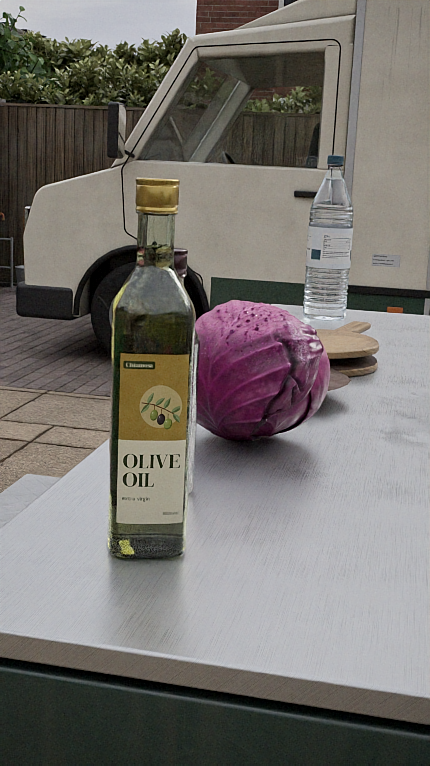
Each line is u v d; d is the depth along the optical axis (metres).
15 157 9.683
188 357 0.688
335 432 1.094
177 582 0.683
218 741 0.586
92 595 0.656
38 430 4.638
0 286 9.645
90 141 9.485
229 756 0.586
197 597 0.661
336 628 0.626
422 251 5.463
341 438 1.070
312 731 0.571
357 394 1.285
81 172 9.568
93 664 0.593
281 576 0.701
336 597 0.671
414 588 0.691
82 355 6.467
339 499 0.871
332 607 0.655
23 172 9.699
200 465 0.951
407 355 1.578
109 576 0.688
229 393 0.965
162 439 0.696
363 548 0.761
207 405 0.982
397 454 1.019
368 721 0.568
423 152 5.351
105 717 0.599
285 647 0.598
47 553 0.722
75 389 5.507
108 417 4.930
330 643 0.605
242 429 0.984
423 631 0.627
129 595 0.659
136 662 0.586
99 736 0.603
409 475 0.950
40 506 0.819
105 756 0.605
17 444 4.399
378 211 5.469
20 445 4.386
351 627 0.628
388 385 1.348
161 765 0.598
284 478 0.923
